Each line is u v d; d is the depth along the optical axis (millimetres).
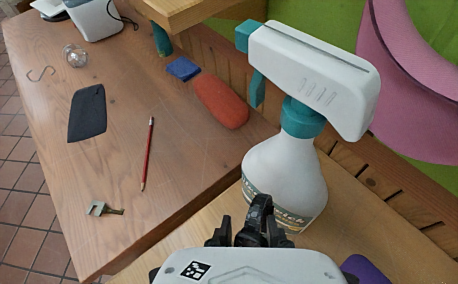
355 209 332
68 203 419
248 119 491
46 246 1216
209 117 503
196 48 578
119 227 387
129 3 822
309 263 120
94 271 351
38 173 1480
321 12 254
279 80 143
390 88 188
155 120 512
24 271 1152
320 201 225
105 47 693
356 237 311
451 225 267
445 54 184
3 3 1560
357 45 205
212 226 336
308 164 196
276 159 202
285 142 183
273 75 144
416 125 186
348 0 223
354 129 128
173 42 675
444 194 254
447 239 282
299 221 252
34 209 1341
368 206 332
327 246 308
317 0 249
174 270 123
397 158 280
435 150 187
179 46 664
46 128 528
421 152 198
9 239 1251
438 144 182
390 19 160
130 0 214
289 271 114
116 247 369
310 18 269
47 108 566
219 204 354
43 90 606
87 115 535
